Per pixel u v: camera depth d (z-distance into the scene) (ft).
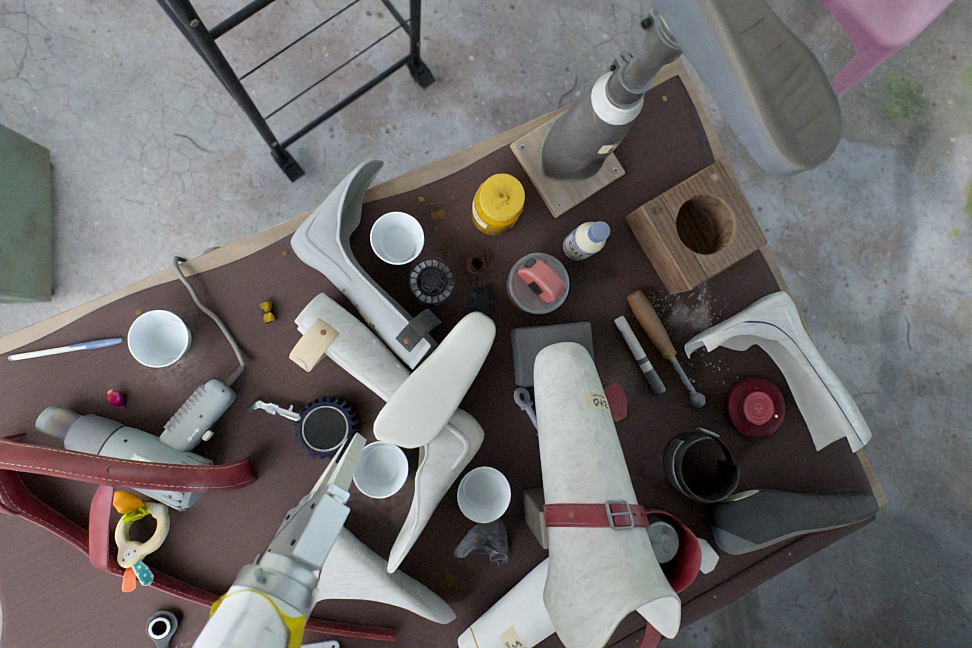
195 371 2.912
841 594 6.204
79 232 5.557
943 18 6.847
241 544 2.880
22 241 5.004
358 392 2.998
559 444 2.506
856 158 6.602
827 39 6.668
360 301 2.841
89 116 5.646
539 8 6.276
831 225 6.504
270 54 5.898
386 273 3.058
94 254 5.559
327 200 2.849
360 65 6.000
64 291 5.503
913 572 6.318
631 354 3.188
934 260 6.627
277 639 1.711
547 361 2.716
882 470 6.366
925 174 6.693
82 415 2.835
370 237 2.906
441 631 2.963
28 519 2.643
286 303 2.988
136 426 2.860
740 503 3.042
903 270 6.571
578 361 2.685
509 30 6.218
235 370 2.935
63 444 2.816
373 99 5.990
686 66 6.432
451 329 3.079
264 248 2.995
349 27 6.015
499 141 3.189
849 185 6.567
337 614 2.909
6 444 2.475
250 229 5.749
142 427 2.863
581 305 3.174
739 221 3.053
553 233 3.185
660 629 2.434
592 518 2.310
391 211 3.087
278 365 2.961
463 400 3.059
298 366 2.972
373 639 2.921
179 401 2.893
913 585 6.306
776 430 3.256
